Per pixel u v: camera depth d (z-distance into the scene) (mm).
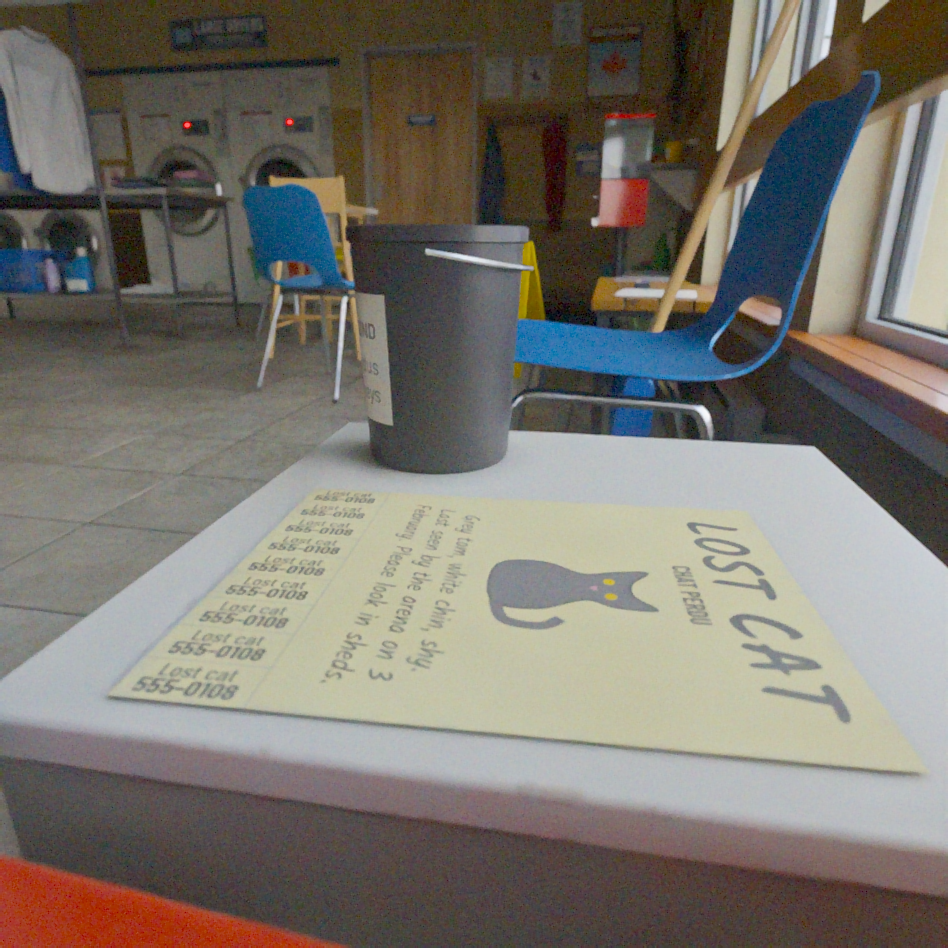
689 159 3605
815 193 831
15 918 144
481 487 450
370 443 504
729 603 304
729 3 2596
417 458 469
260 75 5588
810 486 456
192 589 315
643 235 3966
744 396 1720
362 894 234
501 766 210
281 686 244
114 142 6032
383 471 480
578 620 290
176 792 233
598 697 240
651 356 1055
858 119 733
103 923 144
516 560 345
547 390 860
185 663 257
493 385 464
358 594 310
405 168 5679
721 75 2667
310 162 5711
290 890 240
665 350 1091
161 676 249
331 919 241
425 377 445
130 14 5650
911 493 829
